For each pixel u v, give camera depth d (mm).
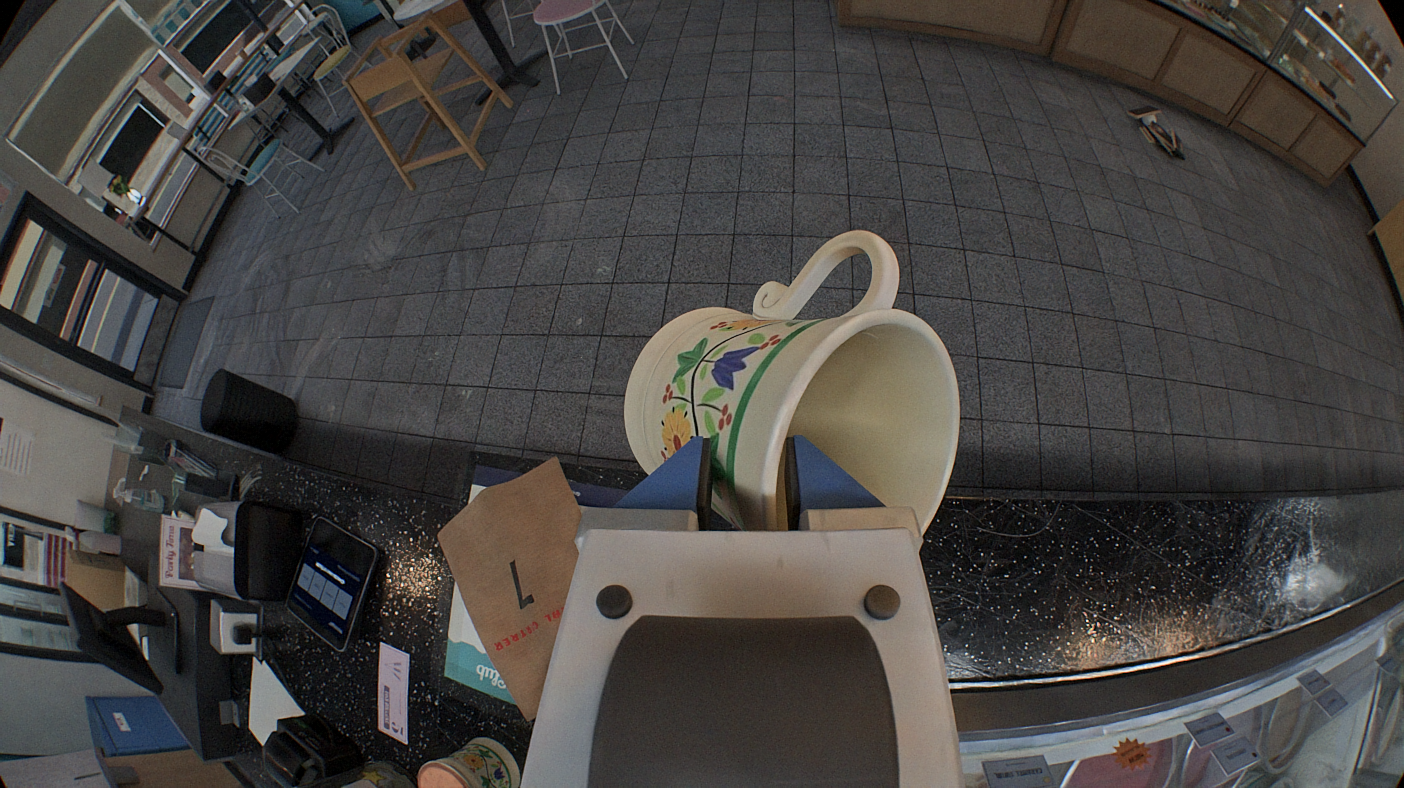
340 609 560
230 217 2775
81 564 562
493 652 483
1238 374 1080
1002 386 1280
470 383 1601
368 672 563
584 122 1929
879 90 1714
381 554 616
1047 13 1433
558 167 1857
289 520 631
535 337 1604
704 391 152
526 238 1757
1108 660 380
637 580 78
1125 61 1435
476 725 486
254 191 2762
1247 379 1063
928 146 1582
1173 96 1439
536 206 1804
